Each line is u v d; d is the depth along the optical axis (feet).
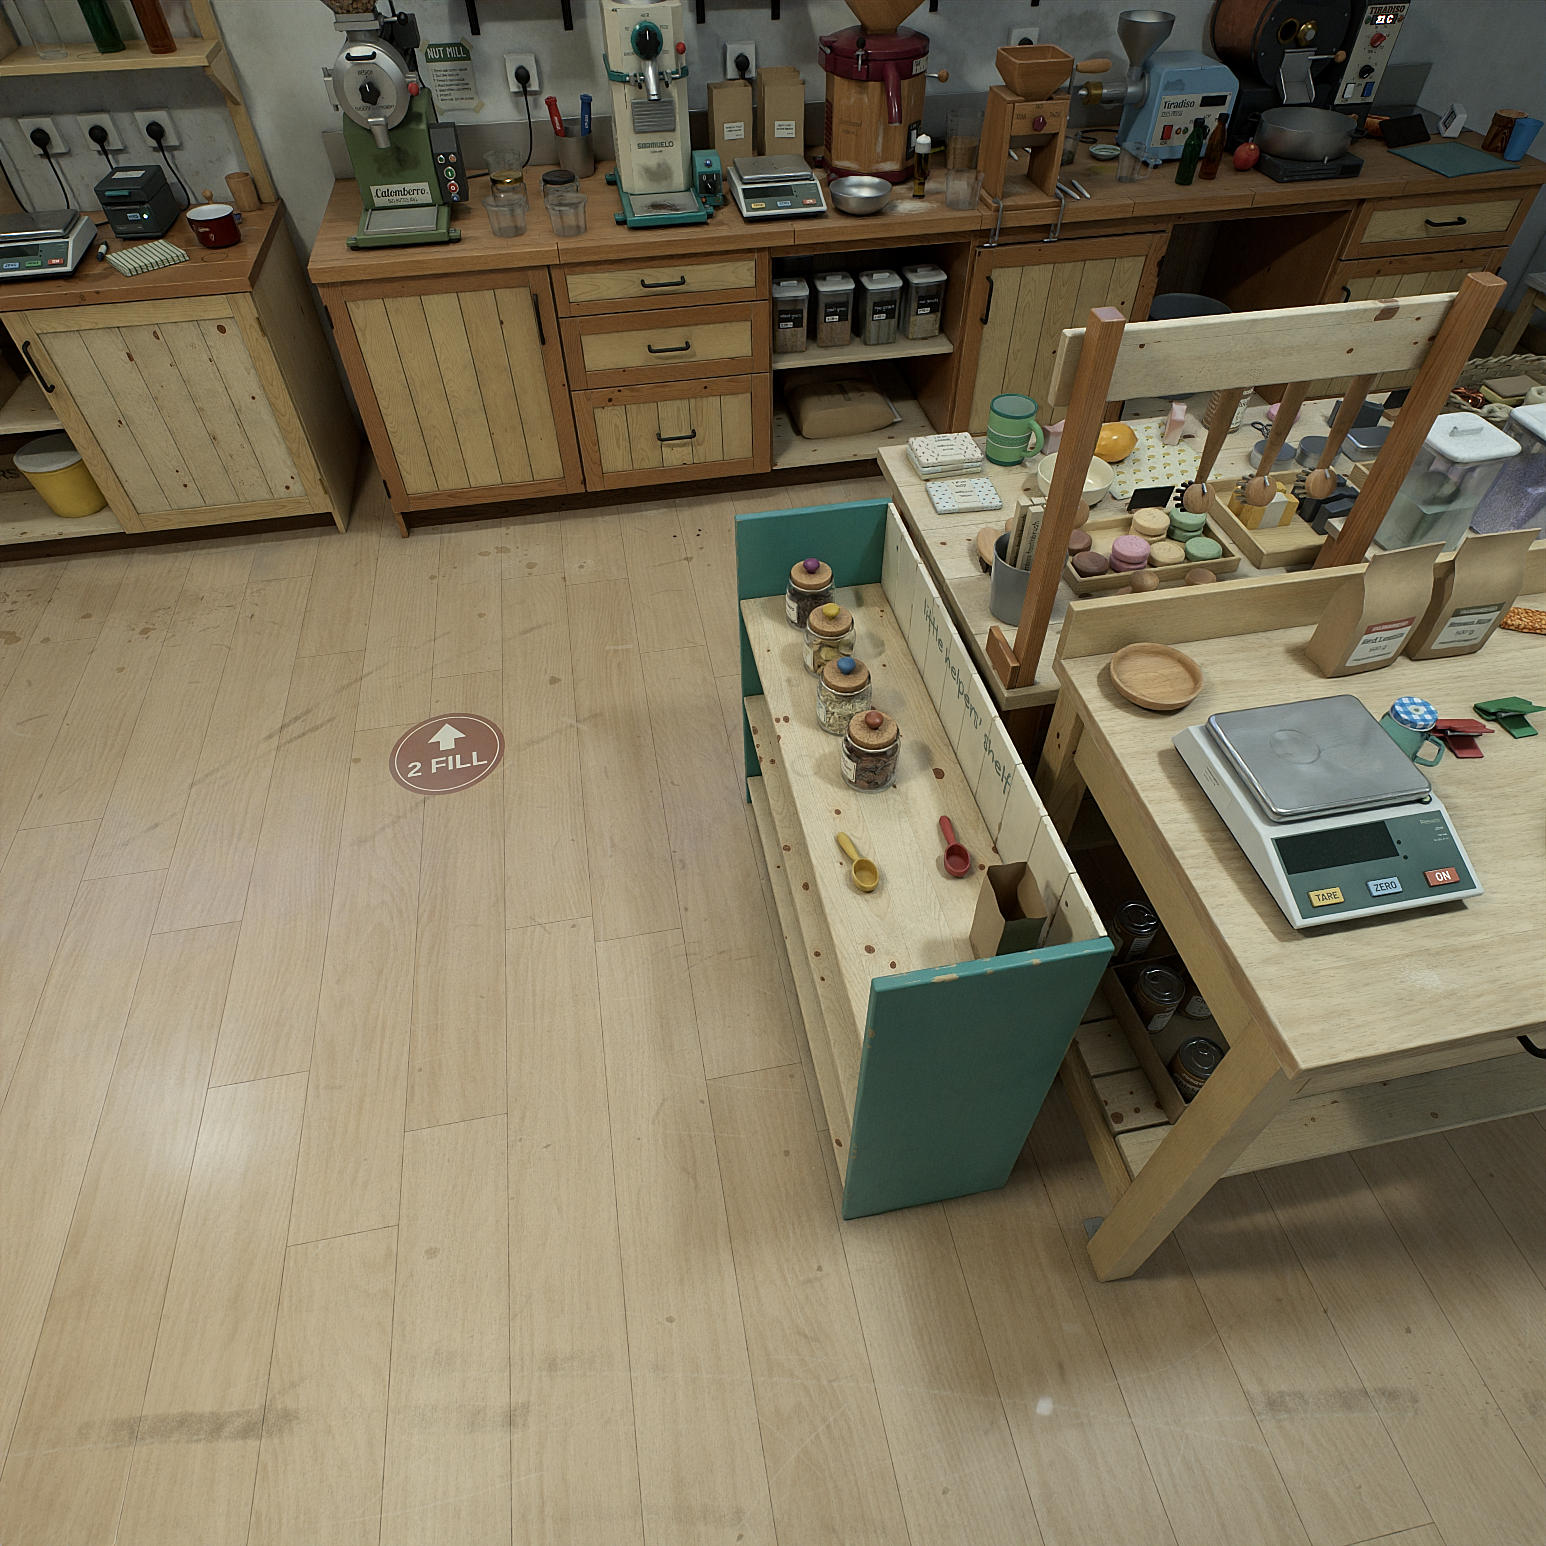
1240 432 6.632
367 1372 5.169
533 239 8.549
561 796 7.863
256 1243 5.605
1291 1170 5.840
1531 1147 5.921
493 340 8.968
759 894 7.208
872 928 4.610
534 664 8.937
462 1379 5.145
